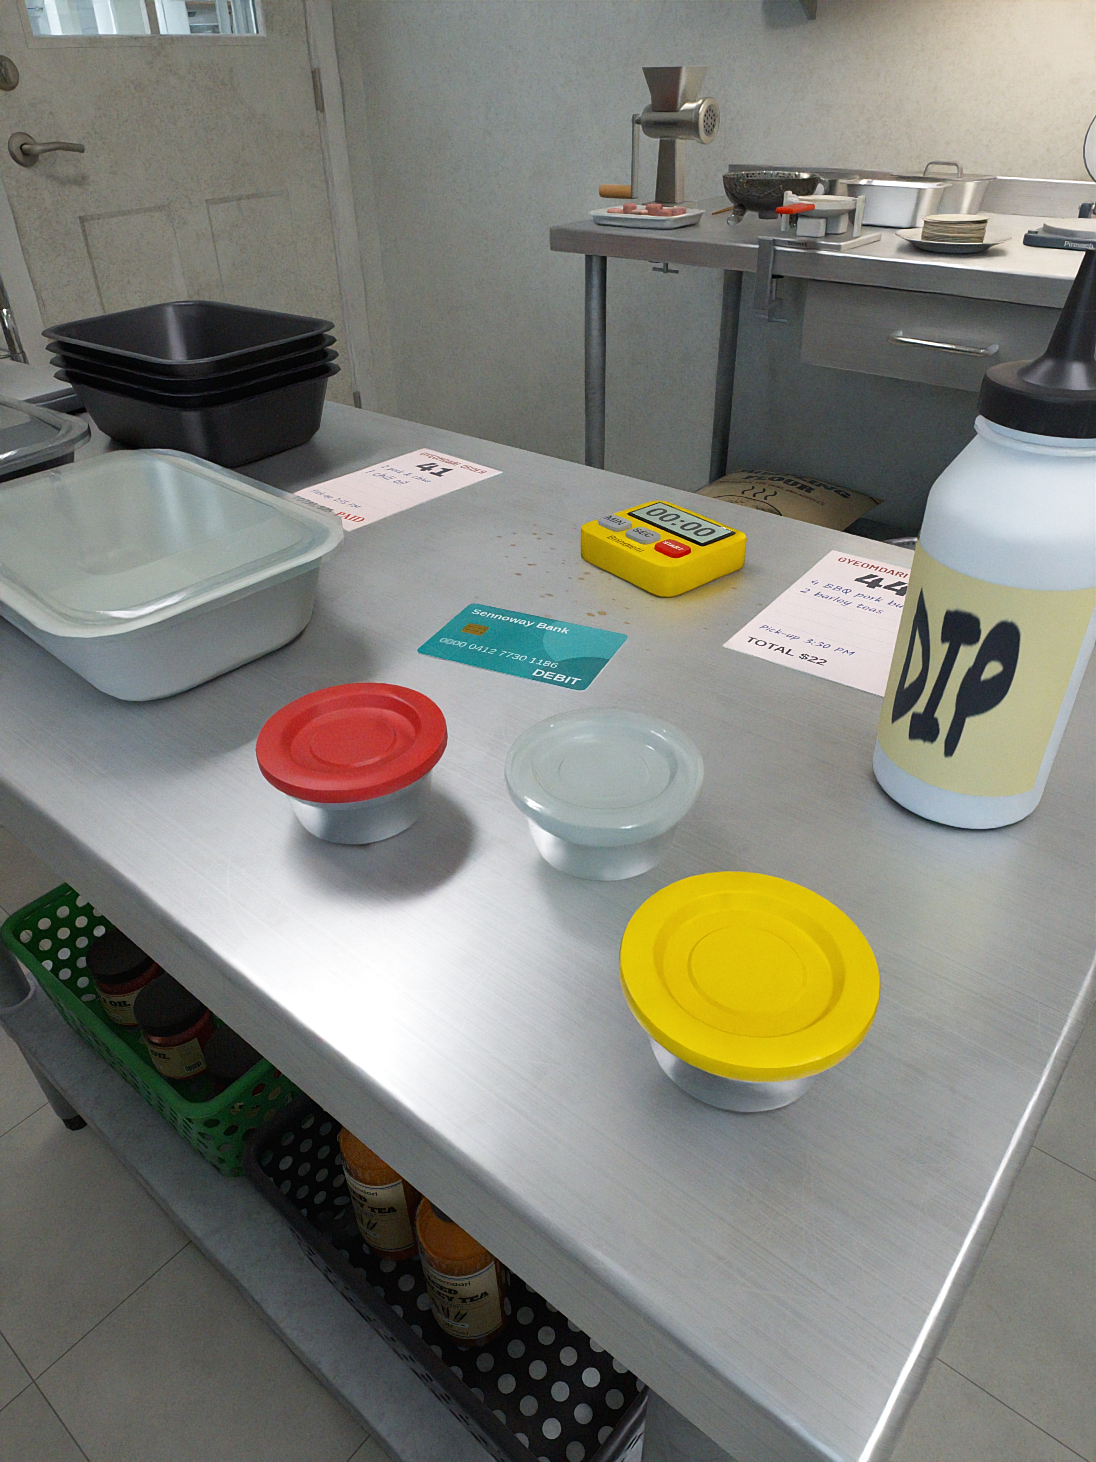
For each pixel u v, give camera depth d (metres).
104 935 1.021
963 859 0.320
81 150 2.029
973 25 1.634
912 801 0.334
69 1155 1.170
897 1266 0.211
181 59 2.171
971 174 1.658
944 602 0.294
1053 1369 0.949
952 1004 0.271
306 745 0.334
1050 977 0.277
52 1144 1.182
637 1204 0.225
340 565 0.522
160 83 2.155
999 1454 0.890
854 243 1.396
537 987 0.279
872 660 0.426
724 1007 0.236
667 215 1.594
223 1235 0.847
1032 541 0.269
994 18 1.610
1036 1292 1.012
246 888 0.316
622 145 2.155
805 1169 0.231
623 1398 0.734
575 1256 0.217
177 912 0.307
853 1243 0.216
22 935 1.478
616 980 0.281
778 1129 0.240
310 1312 0.791
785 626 0.453
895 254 1.351
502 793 0.355
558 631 0.454
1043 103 1.623
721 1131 0.240
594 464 1.897
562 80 2.174
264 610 0.418
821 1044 0.222
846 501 1.979
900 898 0.306
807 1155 0.234
